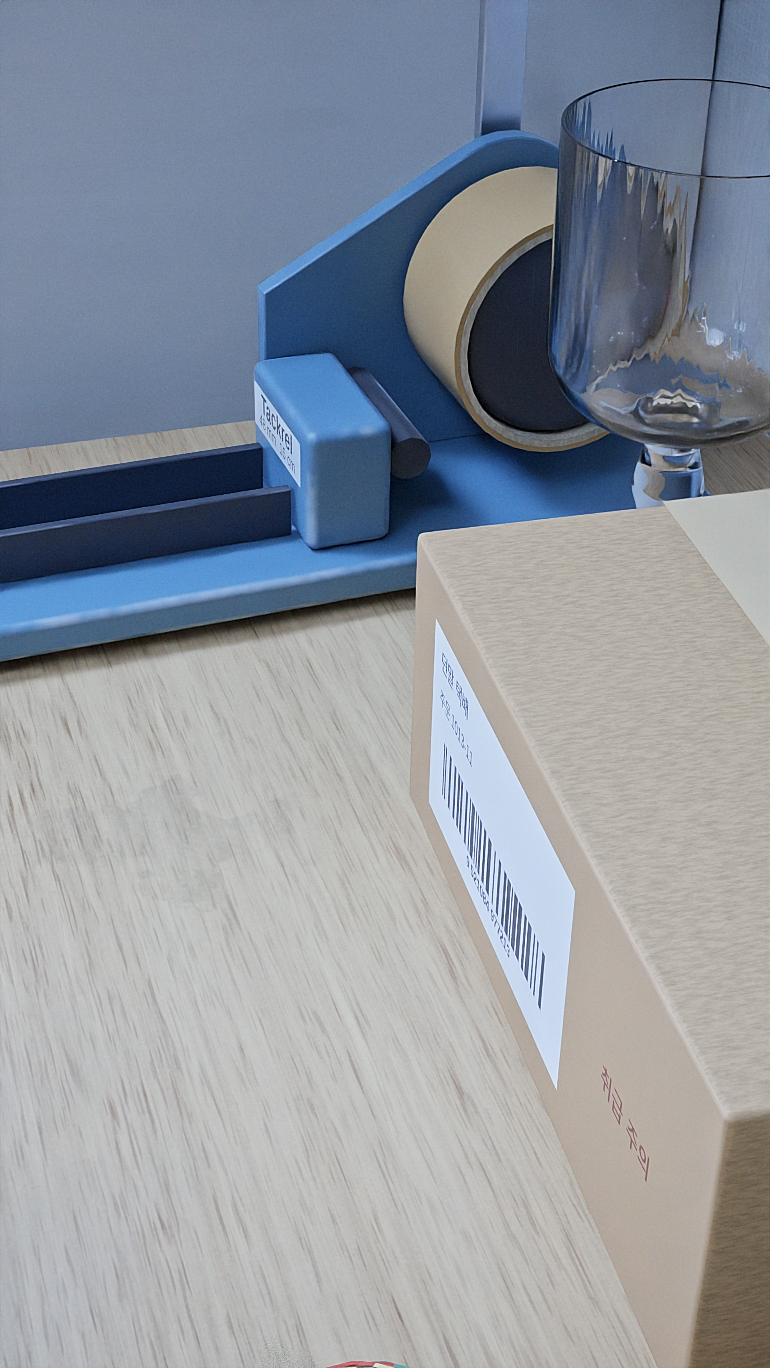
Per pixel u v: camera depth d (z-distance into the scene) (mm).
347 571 667
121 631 648
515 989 504
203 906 553
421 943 542
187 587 655
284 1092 496
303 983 528
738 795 451
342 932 545
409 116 791
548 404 689
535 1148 483
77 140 757
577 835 439
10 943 539
